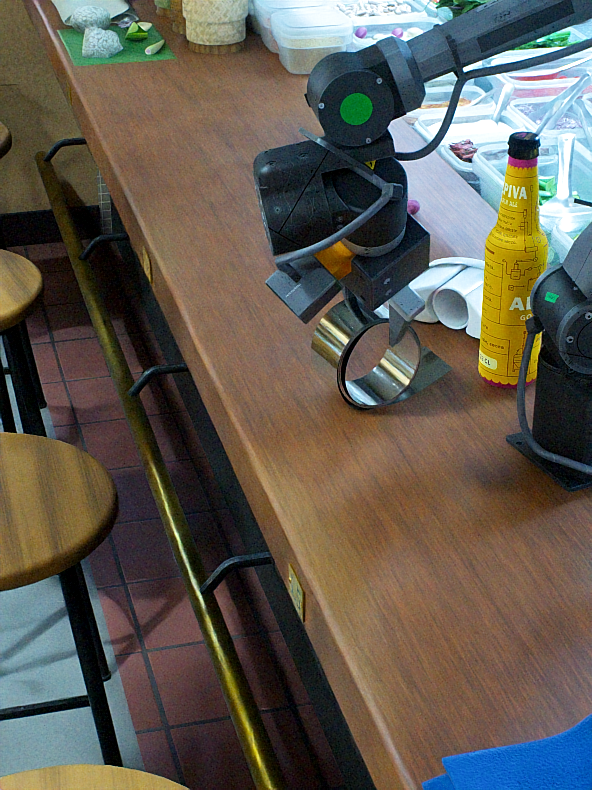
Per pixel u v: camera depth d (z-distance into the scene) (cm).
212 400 147.7
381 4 251.6
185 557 245.6
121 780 142.4
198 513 304.7
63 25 251.6
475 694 106.3
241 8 235.8
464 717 104.2
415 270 128.6
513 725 103.5
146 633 271.4
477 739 102.3
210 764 242.5
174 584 284.1
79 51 238.7
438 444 135.5
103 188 419.3
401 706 105.2
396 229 122.0
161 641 269.4
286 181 117.4
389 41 115.1
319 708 249.2
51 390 348.6
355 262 124.6
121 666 263.5
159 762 242.9
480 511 126.2
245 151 200.1
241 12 236.1
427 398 142.8
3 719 215.0
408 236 125.2
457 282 153.7
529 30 114.7
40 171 397.5
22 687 258.7
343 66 114.5
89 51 234.9
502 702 105.6
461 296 158.5
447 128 118.4
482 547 121.7
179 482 314.7
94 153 211.3
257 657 265.6
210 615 232.1
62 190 416.7
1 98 401.6
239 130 207.1
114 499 184.4
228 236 175.8
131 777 142.7
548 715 104.4
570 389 128.1
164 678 260.7
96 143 208.0
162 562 290.2
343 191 119.1
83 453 193.1
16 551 174.6
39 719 251.7
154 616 275.7
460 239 175.0
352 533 123.5
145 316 381.6
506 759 97.3
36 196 415.6
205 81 225.8
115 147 201.4
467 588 117.0
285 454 134.1
